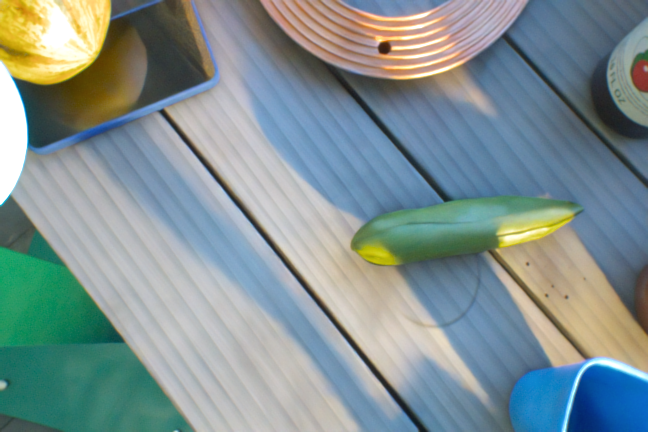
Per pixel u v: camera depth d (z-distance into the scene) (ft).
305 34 1.375
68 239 1.330
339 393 1.291
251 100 1.411
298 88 1.421
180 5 1.414
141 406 3.912
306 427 1.275
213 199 1.360
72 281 2.674
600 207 1.395
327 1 1.395
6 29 1.127
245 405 1.278
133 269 1.323
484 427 1.292
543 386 1.126
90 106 1.358
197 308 1.313
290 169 1.383
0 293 2.102
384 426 1.282
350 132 1.406
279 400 1.283
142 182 1.361
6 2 1.109
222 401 1.278
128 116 1.357
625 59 1.292
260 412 1.277
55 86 1.363
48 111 1.352
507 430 1.293
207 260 1.333
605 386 1.164
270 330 1.310
